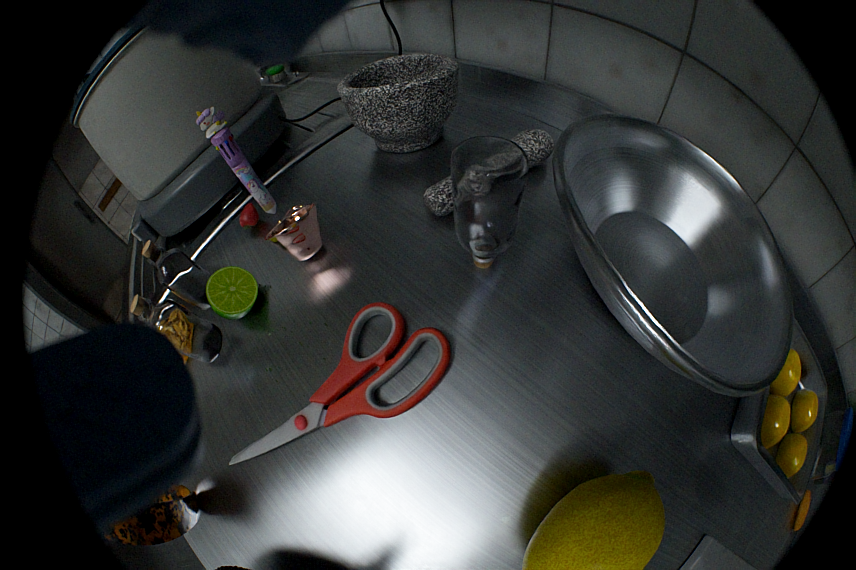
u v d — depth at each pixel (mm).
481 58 283
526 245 216
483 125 298
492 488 143
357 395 164
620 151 194
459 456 154
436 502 141
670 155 182
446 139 287
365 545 126
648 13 97
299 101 426
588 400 162
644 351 171
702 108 138
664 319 176
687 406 147
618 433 149
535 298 196
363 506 140
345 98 206
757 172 125
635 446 143
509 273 206
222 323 206
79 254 644
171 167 195
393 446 159
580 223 118
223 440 158
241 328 202
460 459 153
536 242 217
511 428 160
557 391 167
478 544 126
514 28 213
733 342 129
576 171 182
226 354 192
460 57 301
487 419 163
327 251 228
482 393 171
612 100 218
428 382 165
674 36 99
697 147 157
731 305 151
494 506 138
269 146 315
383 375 169
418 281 209
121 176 143
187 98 152
